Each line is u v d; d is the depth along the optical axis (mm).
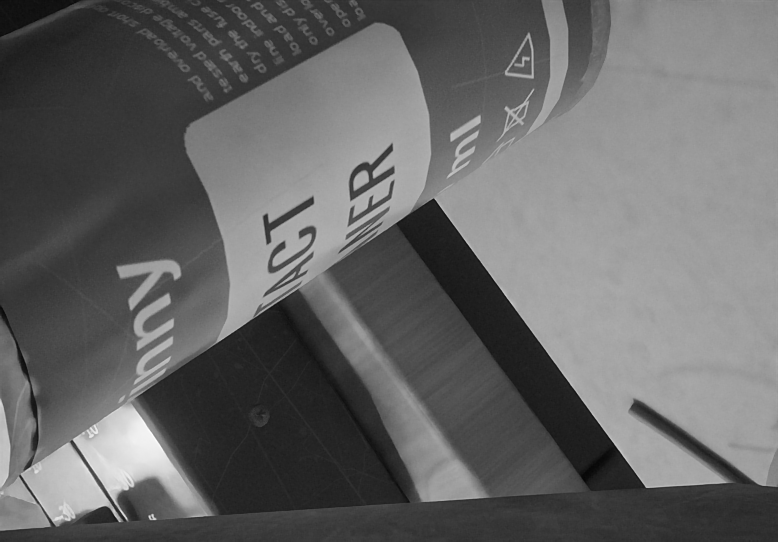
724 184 282
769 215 278
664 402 321
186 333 227
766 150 271
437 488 397
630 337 319
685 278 300
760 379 299
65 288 206
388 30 245
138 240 213
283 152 230
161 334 221
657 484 335
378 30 244
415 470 400
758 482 313
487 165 324
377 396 396
